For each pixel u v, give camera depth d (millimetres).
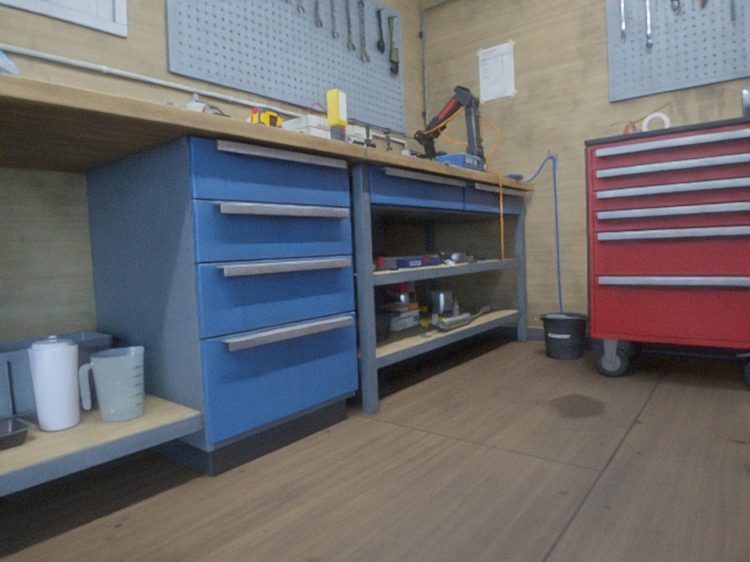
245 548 897
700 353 2223
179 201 1151
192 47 1794
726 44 2050
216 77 1878
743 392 1635
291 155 1296
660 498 996
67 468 918
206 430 1159
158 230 1225
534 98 2632
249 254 1234
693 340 1699
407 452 1308
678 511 941
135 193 1291
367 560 849
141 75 1661
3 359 1102
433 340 1966
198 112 1060
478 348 2598
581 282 2556
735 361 2047
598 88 2421
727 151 1589
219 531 957
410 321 2307
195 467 1244
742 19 2003
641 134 1743
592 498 1017
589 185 1885
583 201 2516
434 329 2203
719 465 1121
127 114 938
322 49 2336
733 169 1583
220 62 1891
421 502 1042
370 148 1531
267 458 1305
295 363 1359
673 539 852
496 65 2750
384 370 2217
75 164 1364
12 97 785
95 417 1141
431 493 1079
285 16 2148
